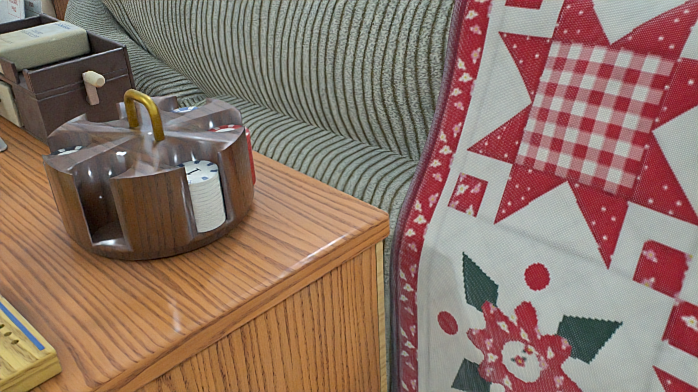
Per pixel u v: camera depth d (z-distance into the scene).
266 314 0.521
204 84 0.953
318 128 0.800
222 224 0.535
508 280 0.576
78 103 0.706
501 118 0.594
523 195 0.572
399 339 0.699
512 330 0.579
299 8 0.732
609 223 0.523
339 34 0.694
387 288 0.688
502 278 0.580
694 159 0.476
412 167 0.702
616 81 0.517
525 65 0.580
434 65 0.646
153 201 0.494
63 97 0.693
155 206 0.497
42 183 0.648
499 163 0.593
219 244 0.542
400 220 0.653
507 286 0.577
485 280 0.591
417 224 0.640
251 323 0.513
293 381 0.573
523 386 0.593
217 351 0.497
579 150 0.536
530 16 0.574
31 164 0.684
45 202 0.615
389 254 0.669
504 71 0.594
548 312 0.552
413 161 0.719
